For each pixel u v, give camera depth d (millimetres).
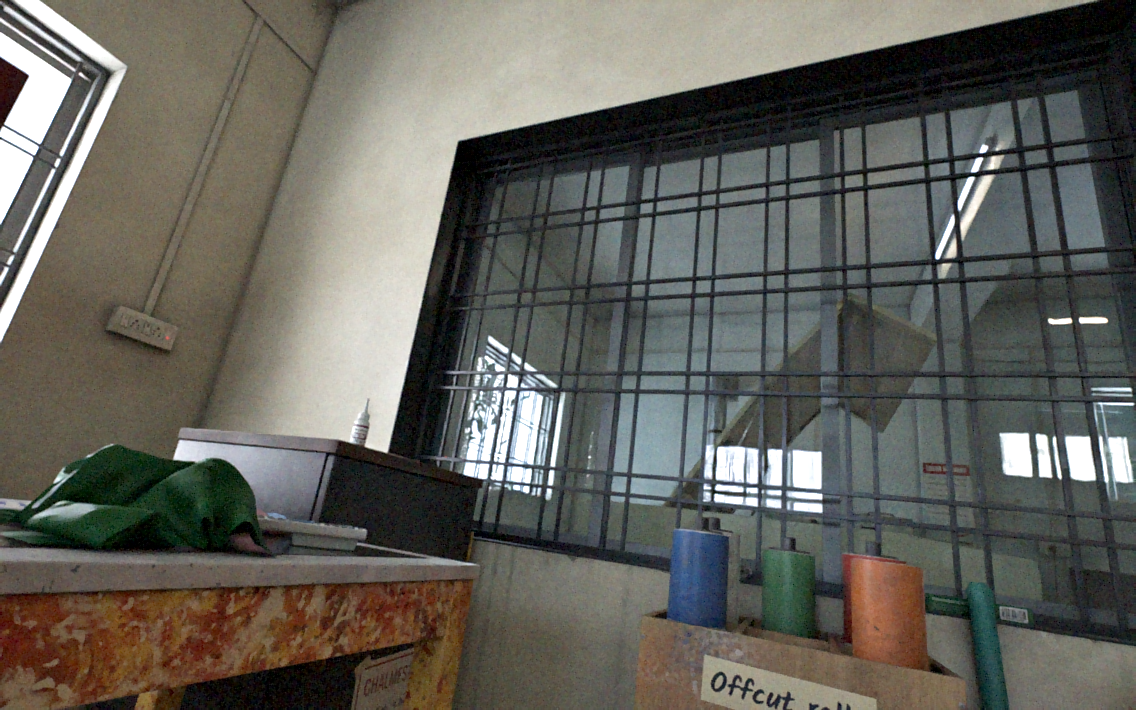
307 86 2366
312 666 871
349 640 520
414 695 650
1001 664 853
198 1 1939
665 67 1589
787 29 1457
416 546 1135
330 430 1672
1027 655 876
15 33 1618
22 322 1504
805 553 951
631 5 1731
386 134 2048
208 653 397
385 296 1764
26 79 839
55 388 1571
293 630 463
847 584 911
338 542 628
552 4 1893
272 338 1934
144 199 1782
